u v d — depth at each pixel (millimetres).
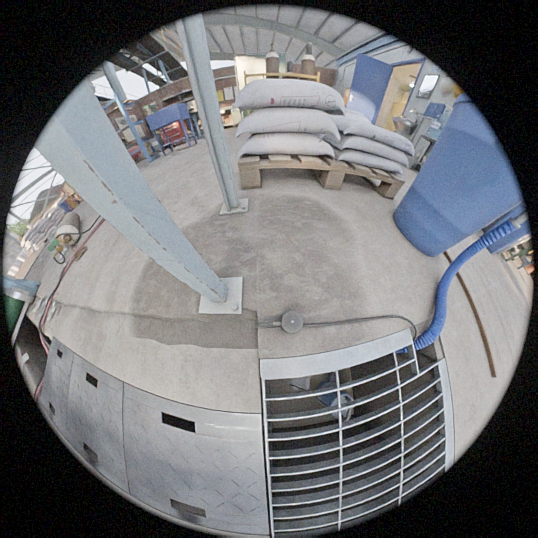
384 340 253
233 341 288
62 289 354
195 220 493
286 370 246
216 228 457
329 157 508
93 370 196
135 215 75
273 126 371
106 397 165
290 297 326
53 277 419
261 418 197
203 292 248
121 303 321
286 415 203
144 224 86
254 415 197
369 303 303
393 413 283
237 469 125
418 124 891
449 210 207
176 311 313
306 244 404
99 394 163
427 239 328
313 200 527
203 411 197
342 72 1606
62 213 2322
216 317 312
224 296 304
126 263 408
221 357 266
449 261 347
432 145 866
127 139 2059
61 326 246
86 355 213
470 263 340
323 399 553
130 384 206
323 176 568
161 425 163
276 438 169
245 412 200
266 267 369
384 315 283
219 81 2145
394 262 363
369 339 259
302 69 793
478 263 335
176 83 1819
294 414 204
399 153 373
